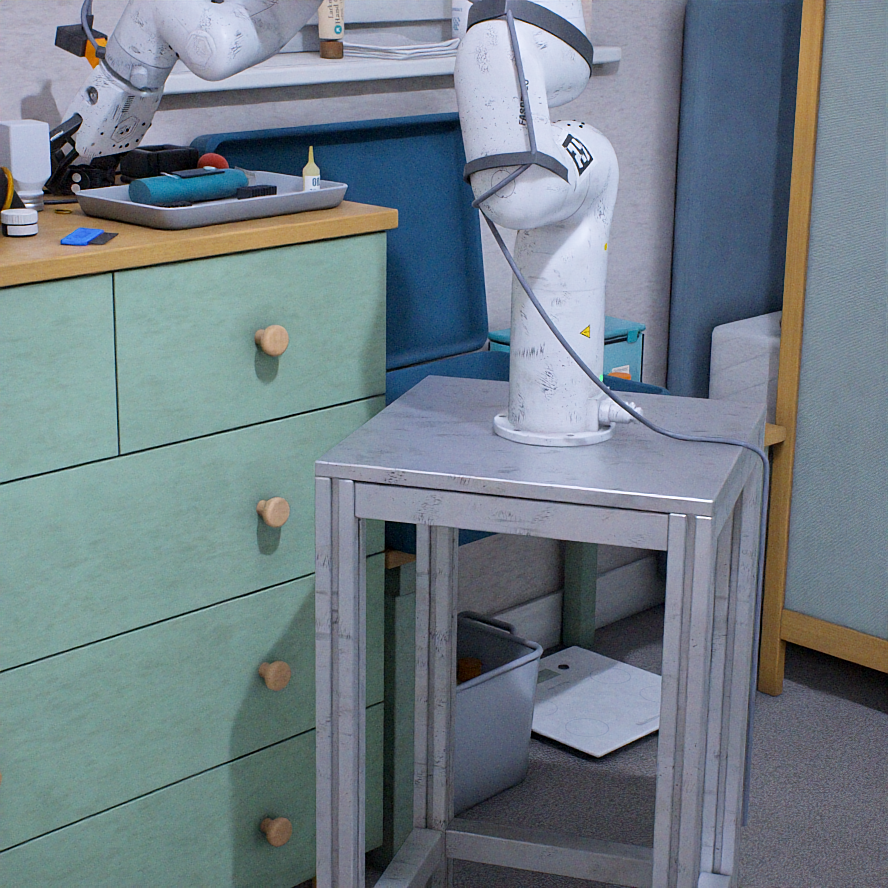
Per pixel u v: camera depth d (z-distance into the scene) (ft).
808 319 9.317
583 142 5.943
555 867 7.320
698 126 10.197
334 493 5.985
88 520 6.218
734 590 6.832
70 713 6.327
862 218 8.997
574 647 10.285
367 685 7.370
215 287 6.409
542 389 6.150
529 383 6.168
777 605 9.743
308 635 7.075
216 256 6.391
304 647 7.073
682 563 5.683
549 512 5.772
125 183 7.472
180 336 6.342
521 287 6.115
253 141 8.184
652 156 10.324
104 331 6.110
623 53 9.968
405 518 5.918
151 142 7.867
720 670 6.903
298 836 7.258
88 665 6.341
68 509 6.150
